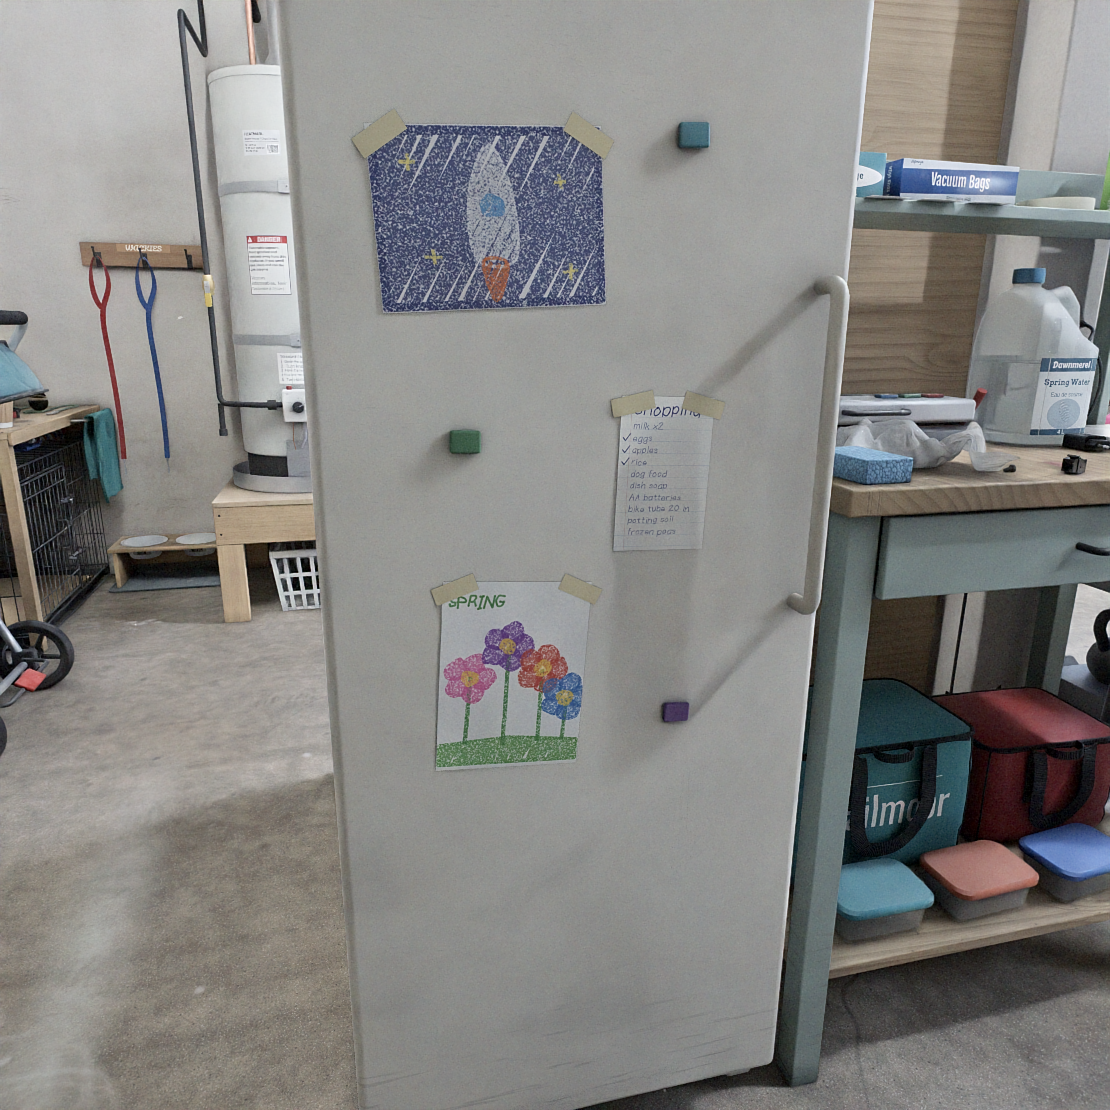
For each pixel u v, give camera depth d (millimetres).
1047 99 1410
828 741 1039
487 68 698
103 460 3238
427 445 768
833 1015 1315
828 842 1083
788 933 1215
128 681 2515
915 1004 1338
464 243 729
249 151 2794
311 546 3780
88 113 3154
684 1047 1051
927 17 1394
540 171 730
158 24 3137
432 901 900
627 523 840
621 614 866
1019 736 1390
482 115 706
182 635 2890
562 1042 998
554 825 914
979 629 1641
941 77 1428
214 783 1962
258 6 3202
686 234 778
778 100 767
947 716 1353
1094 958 1439
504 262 742
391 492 771
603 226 756
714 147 763
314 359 724
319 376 728
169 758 2072
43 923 1500
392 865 876
